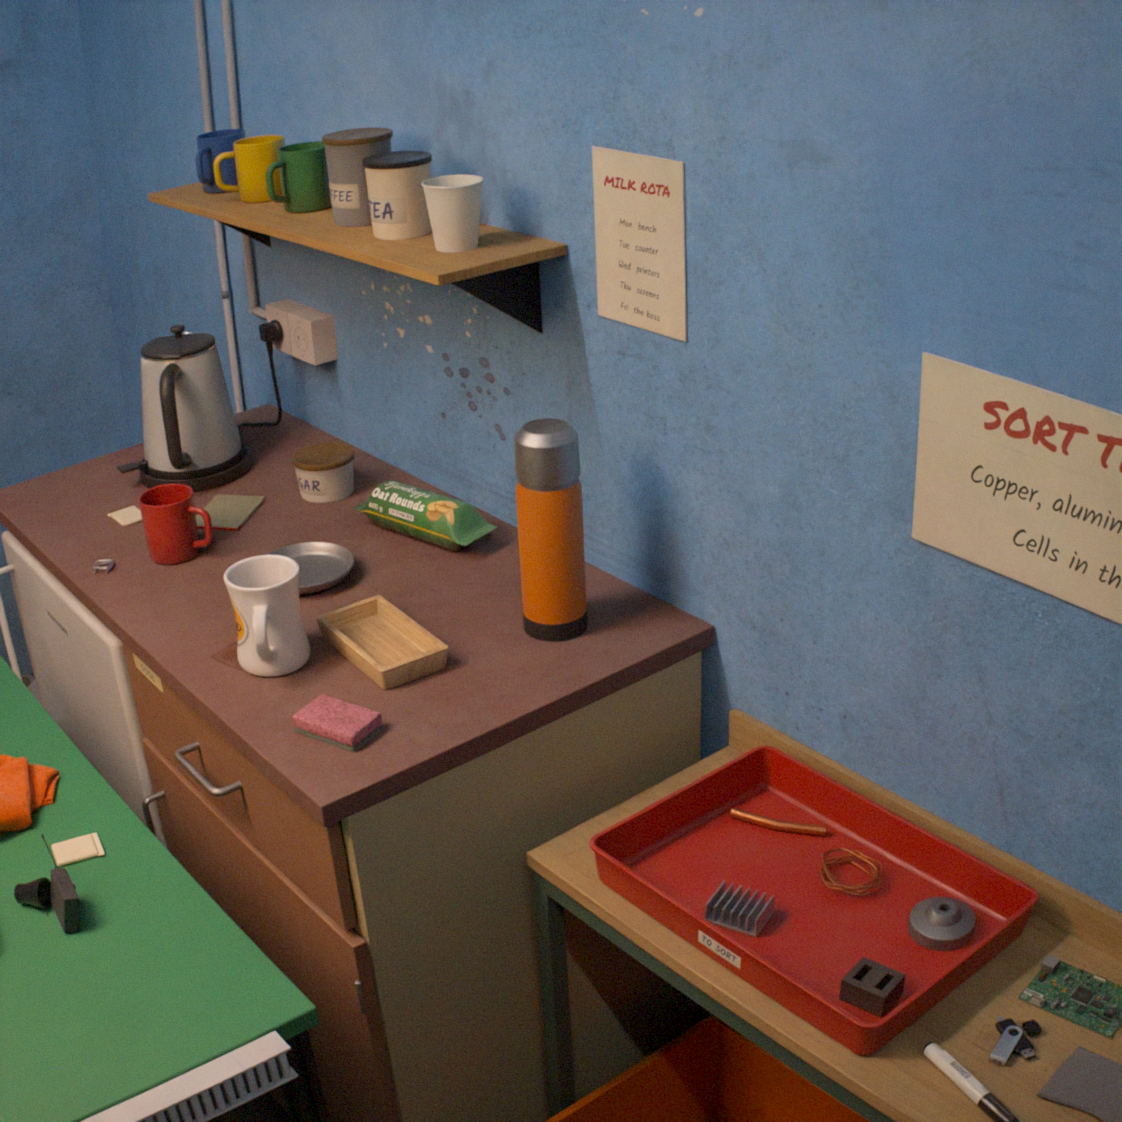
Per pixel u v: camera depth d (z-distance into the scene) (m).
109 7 2.570
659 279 1.601
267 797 1.576
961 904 1.423
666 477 1.711
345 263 2.141
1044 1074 1.216
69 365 2.983
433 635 1.671
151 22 2.436
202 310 2.613
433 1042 1.658
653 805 1.561
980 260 1.252
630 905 1.491
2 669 1.937
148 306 2.825
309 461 2.083
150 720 1.848
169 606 1.823
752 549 1.631
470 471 2.048
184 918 1.451
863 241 1.355
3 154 2.714
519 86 1.684
